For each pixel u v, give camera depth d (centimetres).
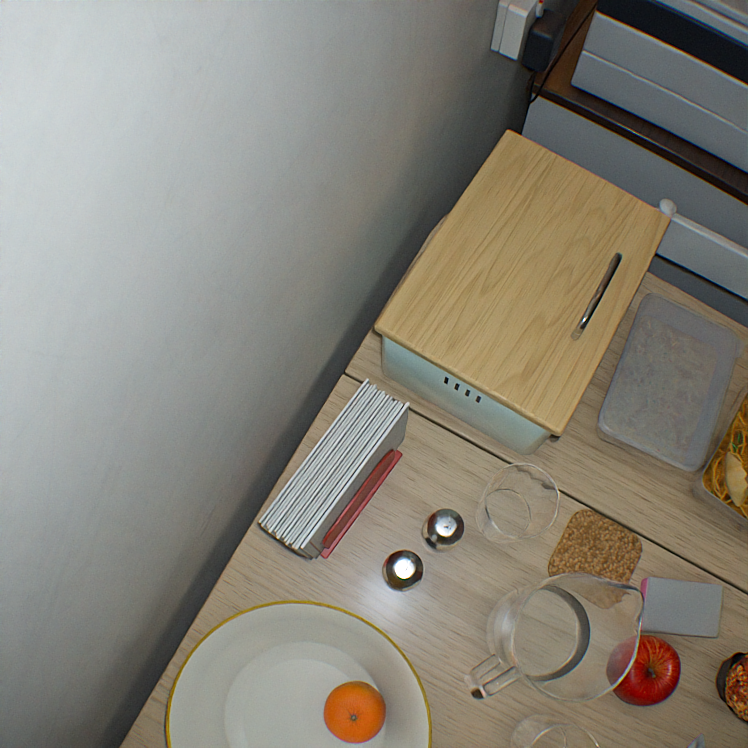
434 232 86.5
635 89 88.3
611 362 81.9
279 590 74.6
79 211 27.8
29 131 22.6
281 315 58.7
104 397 37.8
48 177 24.9
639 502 77.3
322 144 47.8
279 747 68.9
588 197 72.3
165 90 28.7
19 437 31.7
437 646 73.0
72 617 47.7
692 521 76.6
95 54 23.5
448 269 69.7
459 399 73.5
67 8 20.8
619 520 76.8
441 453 78.8
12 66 20.1
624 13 77.8
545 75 94.9
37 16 19.8
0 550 34.4
